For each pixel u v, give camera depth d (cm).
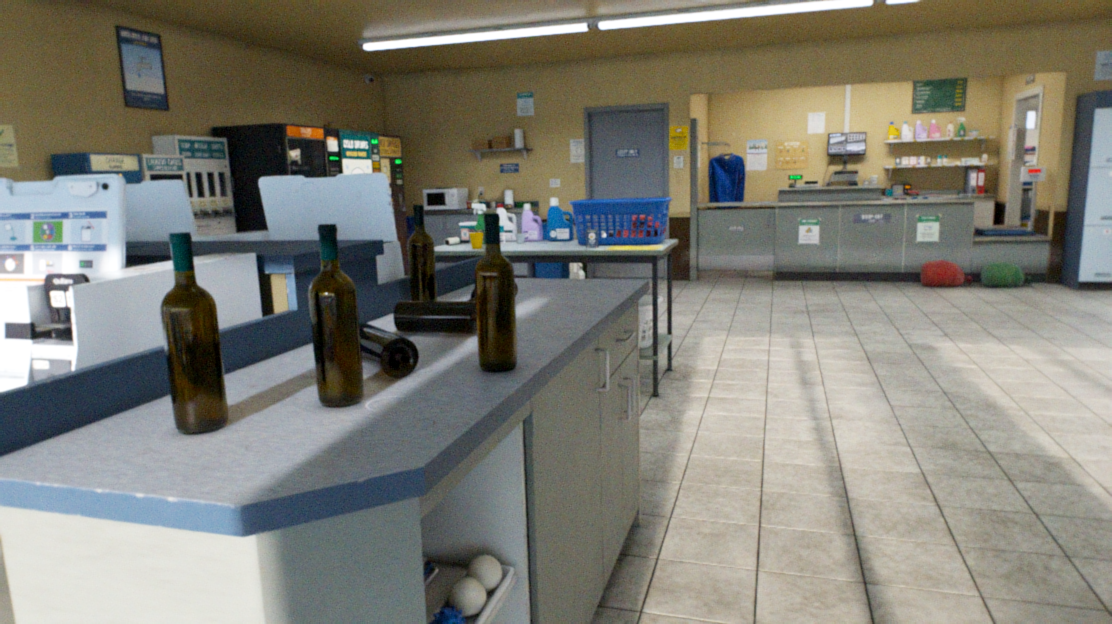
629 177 919.2
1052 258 797.6
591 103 908.6
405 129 984.6
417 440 105.1
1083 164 744.5
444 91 959.7
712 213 893.7
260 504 86.3
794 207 866.3
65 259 147.3
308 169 730.9
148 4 573.8
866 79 818.0
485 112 949.0
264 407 123.1
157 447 105.5
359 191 228.8
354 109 918.6
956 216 819.8
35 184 150.3
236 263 156.9
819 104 1046.2
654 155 905.8
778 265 882.9
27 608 104.0
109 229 144.2
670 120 885.5
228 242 208.4
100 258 144.8
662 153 902.6
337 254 119.6
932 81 1000.8
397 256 219.0
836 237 859.0
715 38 792.3
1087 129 736.8
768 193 1086.8
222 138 668.5
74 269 146.7
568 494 177.2
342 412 119.1
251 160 675.8
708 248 902.4
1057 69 766.1
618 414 232.3
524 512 151.5
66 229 147.2
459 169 972.9
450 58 867.3
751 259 890.1
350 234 235.0
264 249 180.8
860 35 801.3
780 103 1060.5
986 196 965.7
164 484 92.1
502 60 893.4
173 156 599.4
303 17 634.1
